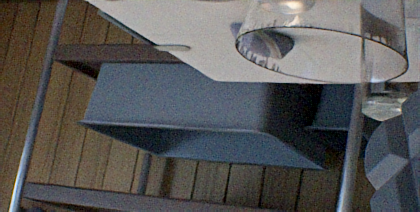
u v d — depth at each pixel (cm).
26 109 268.6
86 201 174.6
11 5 286.9
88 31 264.5
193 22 71.5
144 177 228.0
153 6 69.1
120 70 190.9
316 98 190.5
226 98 173.1
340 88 171.8
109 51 183.6
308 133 185.6
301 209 208.8
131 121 183.7
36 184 183.2
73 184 249.3
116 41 257.1
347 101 169.8
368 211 199.6
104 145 247.6
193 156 215.1
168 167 233.3
